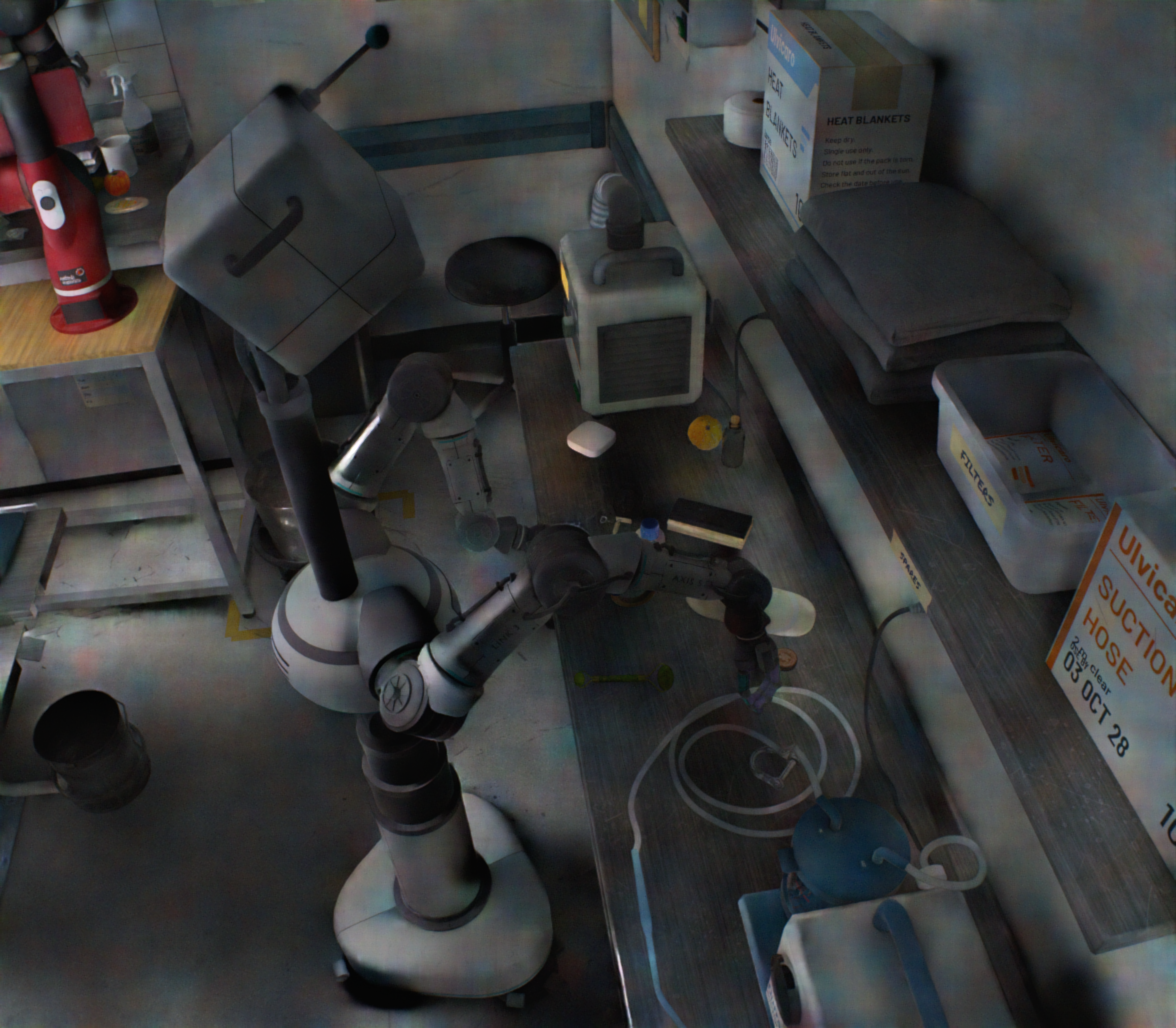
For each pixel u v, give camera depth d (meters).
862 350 0.875
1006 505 0.666
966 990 0.903
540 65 3.027
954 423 0.753
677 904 1.226
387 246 0.918
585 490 1.795
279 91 0.939
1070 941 0.986
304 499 1.164
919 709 1.348
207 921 2.125
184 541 3.018
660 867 1.265
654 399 1.906
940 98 1.046
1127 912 0.523
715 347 2.099
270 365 1.028
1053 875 1.015
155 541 3.025
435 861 1.683
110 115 2.931
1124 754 0.574
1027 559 0.669
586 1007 1.956
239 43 2.855
